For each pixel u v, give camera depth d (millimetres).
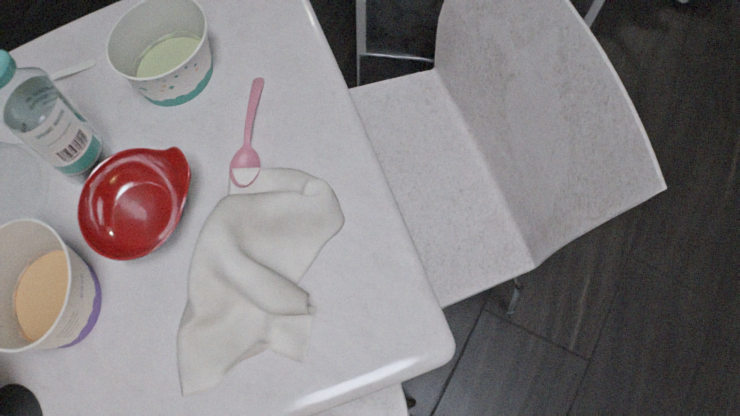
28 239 483
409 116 944
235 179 553
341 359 510
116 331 513
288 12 623
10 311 489
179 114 582
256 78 592
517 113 765
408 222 883
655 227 1360
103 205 531
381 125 932
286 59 603
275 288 477
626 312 1294
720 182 1403
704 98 1484
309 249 536
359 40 1152
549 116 701
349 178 562
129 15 538
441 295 844
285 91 590
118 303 521
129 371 502
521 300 1302
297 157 568
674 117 1459
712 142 1440
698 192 1392
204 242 480
